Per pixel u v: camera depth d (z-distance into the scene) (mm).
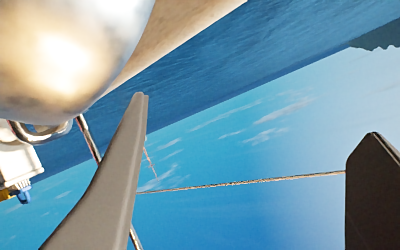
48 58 151
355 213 77
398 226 65
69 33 148
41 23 139
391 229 67
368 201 74
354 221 77
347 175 82
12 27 135
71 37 150
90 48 158
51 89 166
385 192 69
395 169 67
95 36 156
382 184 70
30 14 135
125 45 171
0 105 171
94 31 155
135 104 58
